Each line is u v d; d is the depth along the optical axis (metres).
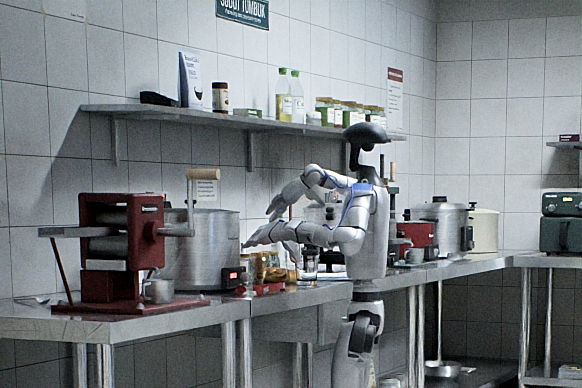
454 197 6.752
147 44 4.085
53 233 3.056
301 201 5.231
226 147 4.607
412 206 5.873
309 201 5.304
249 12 4.707
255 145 4.818
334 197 4.806
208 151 4.486
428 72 6.586
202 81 4.421
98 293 3.232
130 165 4.028
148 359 4.193
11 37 3.464
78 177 3.774
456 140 6.704
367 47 5.796
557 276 6.602
